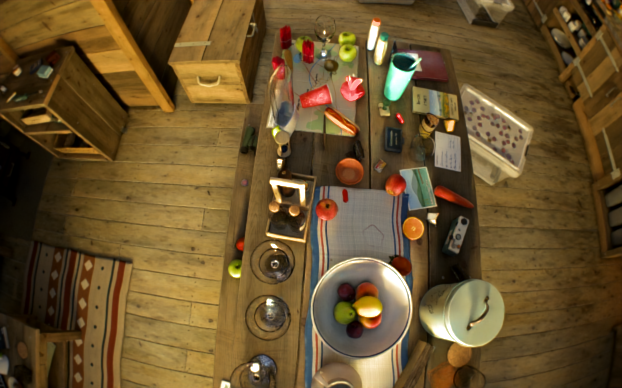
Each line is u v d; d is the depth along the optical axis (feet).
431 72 3.796
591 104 5.758
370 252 3.103
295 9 7.690
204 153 6.265
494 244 5.559
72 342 4.938
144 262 5.535
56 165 6.271
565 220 5.670
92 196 5.991
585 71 5.810
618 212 5.031
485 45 7.330
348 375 2.372
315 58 3.932
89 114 5.202
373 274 2.924
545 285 5.229
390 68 3.259
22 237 5.656
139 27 4.891
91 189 6.045
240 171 4.516
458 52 7.193
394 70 3.197
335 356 2.774
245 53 5.625
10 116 4.401
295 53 3.967
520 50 7.345
